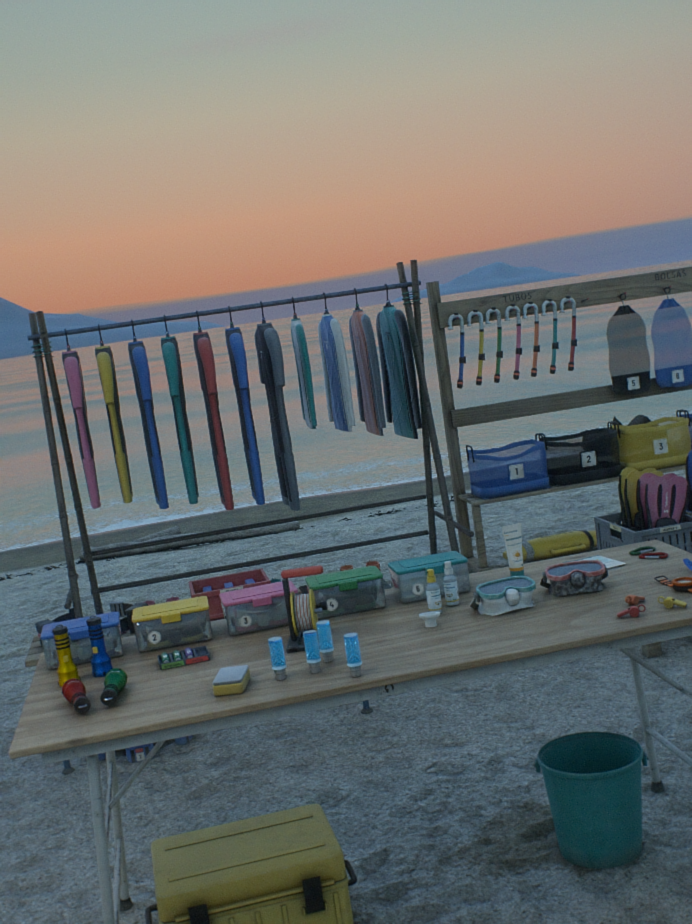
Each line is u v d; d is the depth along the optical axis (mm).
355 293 5912
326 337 5911
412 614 2902
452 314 6199
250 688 2499
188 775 3963
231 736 4279
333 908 2740
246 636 2918
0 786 4110
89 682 2715
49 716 2505
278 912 2711
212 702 2442
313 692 2418
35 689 2720
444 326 6199
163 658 2754
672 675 4257
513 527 3105
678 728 3767
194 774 3964
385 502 6380
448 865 3081
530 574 3131
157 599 6671
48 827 3697
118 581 7326
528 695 4264
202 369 5692
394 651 2617
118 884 2806
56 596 7143
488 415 6301
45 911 3145
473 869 3041
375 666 2528
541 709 4106
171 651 2879
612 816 2910
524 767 3635
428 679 2490
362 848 3248
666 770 3468
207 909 2670
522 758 3706
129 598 6800
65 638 2701
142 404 5688
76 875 3333
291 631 2770
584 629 2578
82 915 3094
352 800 3573
